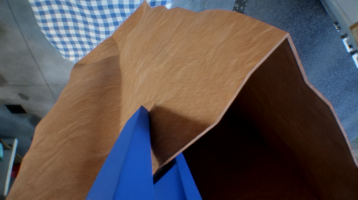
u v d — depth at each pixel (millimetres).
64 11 653
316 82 2679
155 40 169
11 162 3003
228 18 91
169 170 76
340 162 119
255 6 1741
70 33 724
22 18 1599
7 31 1671
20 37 1742
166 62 118
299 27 1946
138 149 61
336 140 99
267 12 1795
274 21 1877
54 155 140
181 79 94
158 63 128
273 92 125
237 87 66
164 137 82
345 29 1170
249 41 72
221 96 70
